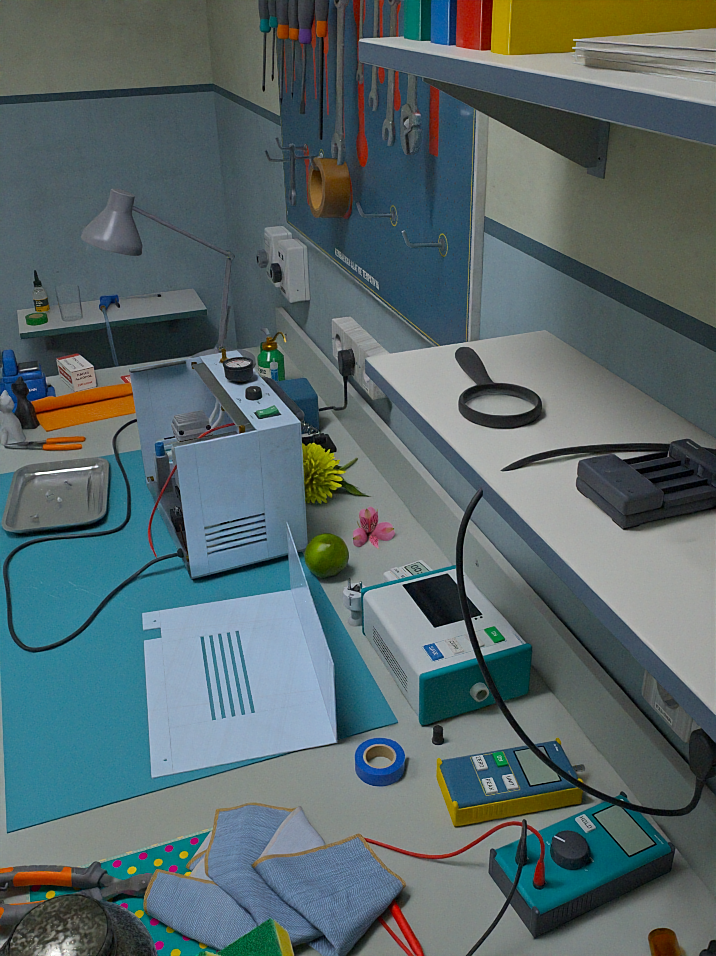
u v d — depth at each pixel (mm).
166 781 1138
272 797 1117
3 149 2663
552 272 1122
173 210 2898
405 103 1407
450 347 1115
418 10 872
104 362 3042
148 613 1431
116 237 2039
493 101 921
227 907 972
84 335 2980
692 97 493
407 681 1227
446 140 1296
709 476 779
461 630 1253
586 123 966
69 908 796
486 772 1100
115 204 2042
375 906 956
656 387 966
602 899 973
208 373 1622
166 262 2963
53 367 2993
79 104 2677
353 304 1876
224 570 1508
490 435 906
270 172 2316
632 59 599
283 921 942
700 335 885
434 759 1164
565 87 600
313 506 1715
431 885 1006
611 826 1020
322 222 1921
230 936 943
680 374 925
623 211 966
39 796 1122
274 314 2553
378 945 946
